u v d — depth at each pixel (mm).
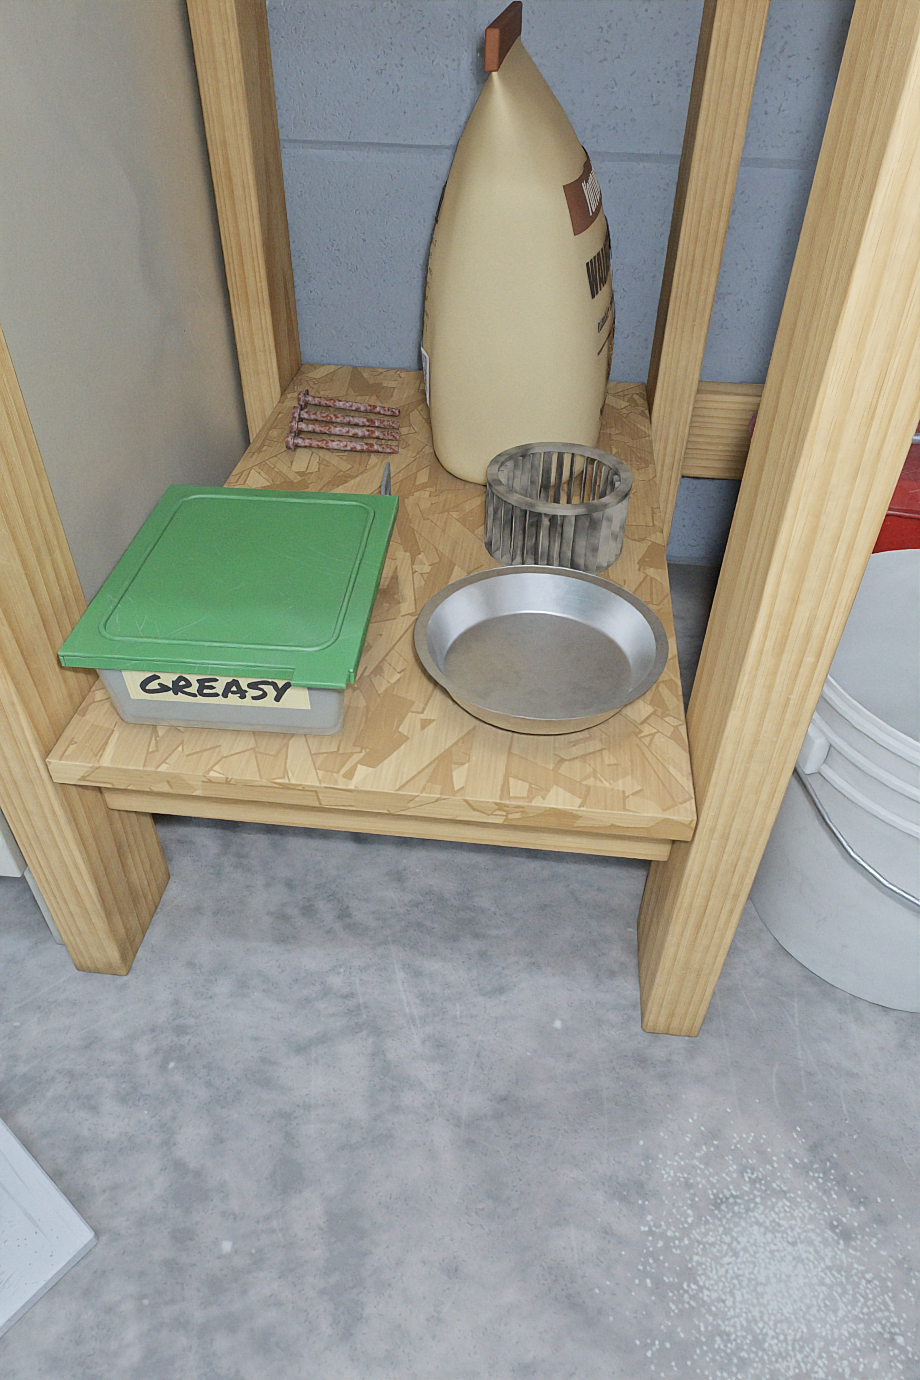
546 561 656
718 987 637
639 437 823
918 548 701
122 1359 467
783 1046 604
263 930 666
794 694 411
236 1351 471
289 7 758
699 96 702
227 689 489
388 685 551
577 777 495
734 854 484
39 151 522
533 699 524
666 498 905
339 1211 522
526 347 650
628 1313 486
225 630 486
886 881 497
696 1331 481
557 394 672
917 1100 578
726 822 469
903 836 524
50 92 528
